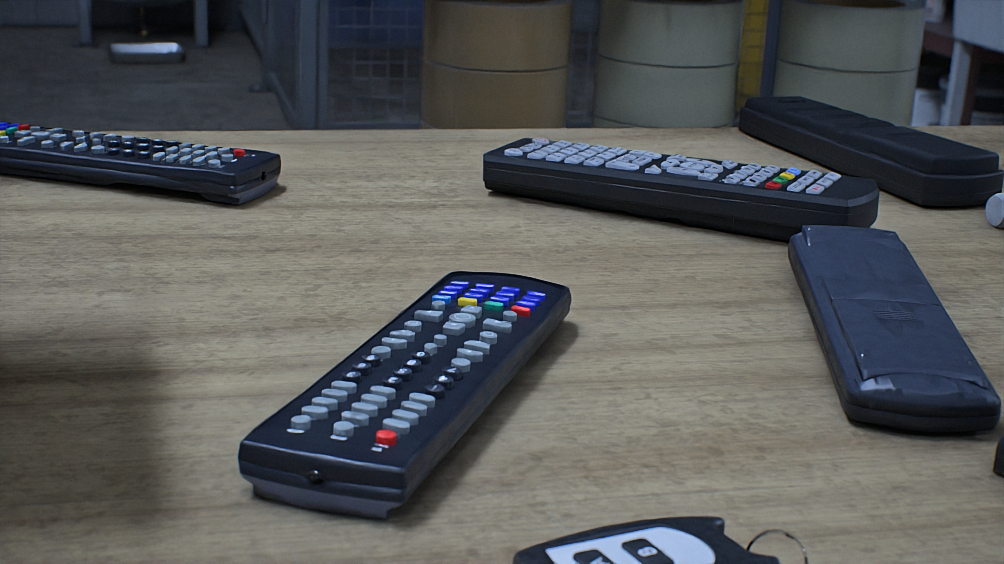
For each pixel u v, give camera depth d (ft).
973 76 12.863
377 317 2.079
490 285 2.030
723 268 2.373
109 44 19.580
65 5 21.727
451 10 3.583
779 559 1.461
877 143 2.917
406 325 1.859
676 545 1.388
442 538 1.471
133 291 2.138
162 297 2.119
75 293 2.119
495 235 2.493
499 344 1.834
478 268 2.315
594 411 1.794
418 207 2.640
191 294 2.137
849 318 1.962
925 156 2.788
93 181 2.667
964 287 2.335
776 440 1.736
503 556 1.442
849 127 3.059
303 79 14.265
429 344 1.788
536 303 1.986
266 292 2.160
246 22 20.572
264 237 2.423
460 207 2.653
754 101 3.329
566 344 2.010
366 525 1.490
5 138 2.723
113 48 19.631
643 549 1.369
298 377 1.855
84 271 2.215
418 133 3.212
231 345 1.950
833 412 1.825
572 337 2.037
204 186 2.579
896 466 1.682
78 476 1.565
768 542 1.494
